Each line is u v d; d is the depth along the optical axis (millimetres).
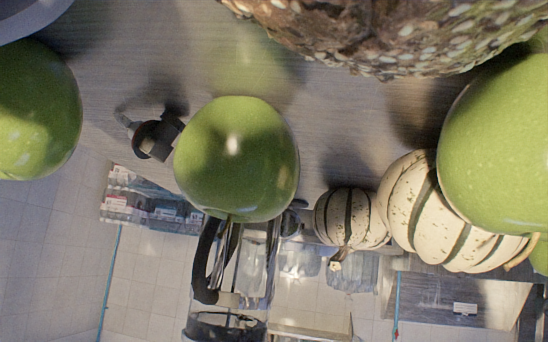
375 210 352
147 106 230
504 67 115
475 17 60
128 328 2364
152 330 2343
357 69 97
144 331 2347
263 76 170
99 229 2346
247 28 135
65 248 2000
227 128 166
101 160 2299
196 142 167
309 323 2244
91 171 2201
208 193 168
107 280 2416
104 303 2371
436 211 174
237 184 162
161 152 232
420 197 183
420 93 164
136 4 127
